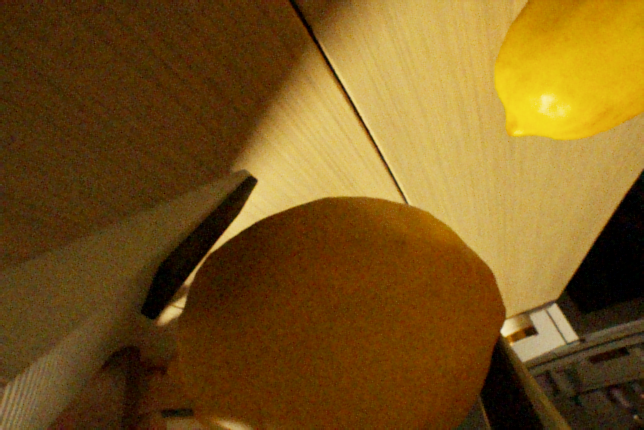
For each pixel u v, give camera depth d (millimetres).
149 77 99
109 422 246
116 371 268
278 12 94
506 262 333
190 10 87
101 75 95
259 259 51
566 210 265
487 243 277
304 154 144
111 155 119
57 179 120
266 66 107
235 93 112
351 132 140
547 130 103
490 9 107
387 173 168
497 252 301
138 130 113
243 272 50
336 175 160
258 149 136
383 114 136
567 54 84
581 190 241
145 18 86
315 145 142
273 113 123
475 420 1931
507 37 101
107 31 86
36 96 94
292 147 139
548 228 287
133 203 142
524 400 53
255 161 141
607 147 199
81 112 102
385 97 129
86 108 101
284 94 118
